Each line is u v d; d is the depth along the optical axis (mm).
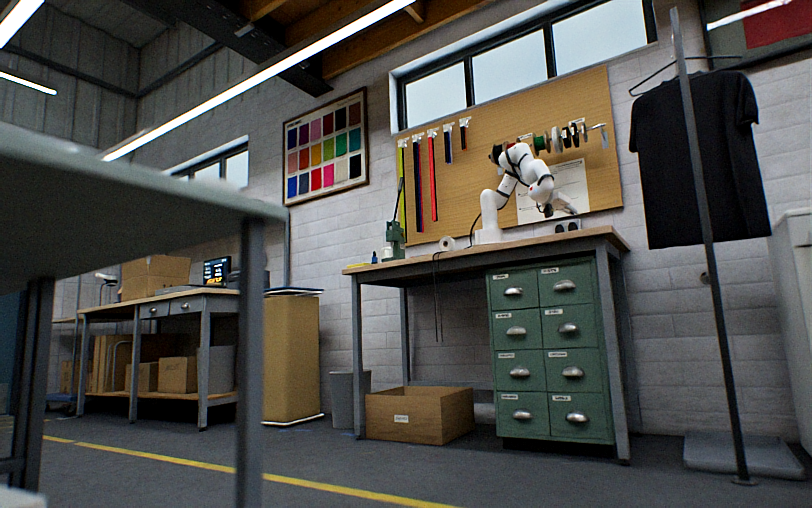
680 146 1859
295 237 3627
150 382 3544
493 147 2554
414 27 3035
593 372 1824
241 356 860
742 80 1768
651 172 1910
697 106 1841
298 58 2800
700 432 1986
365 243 3222
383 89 3290
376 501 1474
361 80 3422
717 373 2021
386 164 3196
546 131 2438
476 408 2626
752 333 1969
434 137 2970
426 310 2884
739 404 1965
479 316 2679
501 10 2827
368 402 2418
